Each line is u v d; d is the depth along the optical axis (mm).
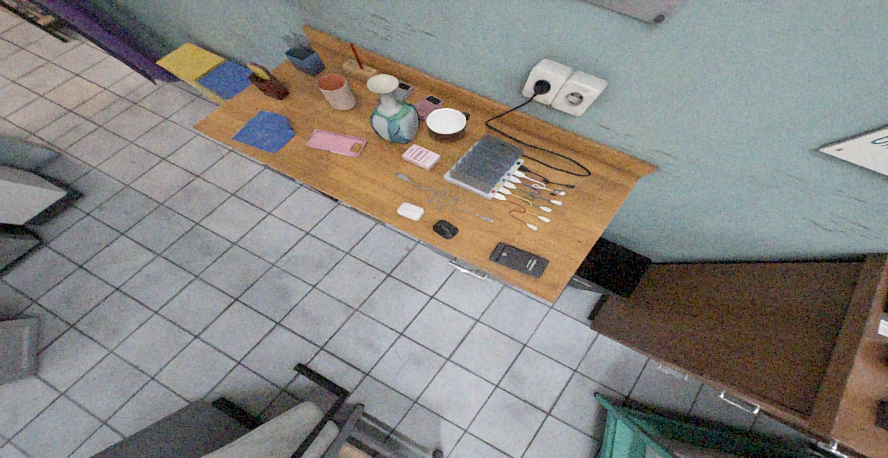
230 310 1209
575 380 1147
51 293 1218
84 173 1406
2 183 1107
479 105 653
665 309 877
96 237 1302
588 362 1169
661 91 423
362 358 1158
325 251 1301
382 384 1129
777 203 524
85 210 1343
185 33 1145
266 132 644
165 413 1083
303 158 625
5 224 1245
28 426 1061
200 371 1132
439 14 480
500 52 495
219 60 1150
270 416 1086
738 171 497
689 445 942
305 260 1285
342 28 638
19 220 1223
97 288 1228
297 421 883
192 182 1401
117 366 1132
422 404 1109
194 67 1136
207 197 1377
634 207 780
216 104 1557
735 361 606
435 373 1145
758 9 290
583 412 1111
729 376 595
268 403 1100
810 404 466
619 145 576
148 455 784
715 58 349
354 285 1253
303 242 1312
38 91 1563
